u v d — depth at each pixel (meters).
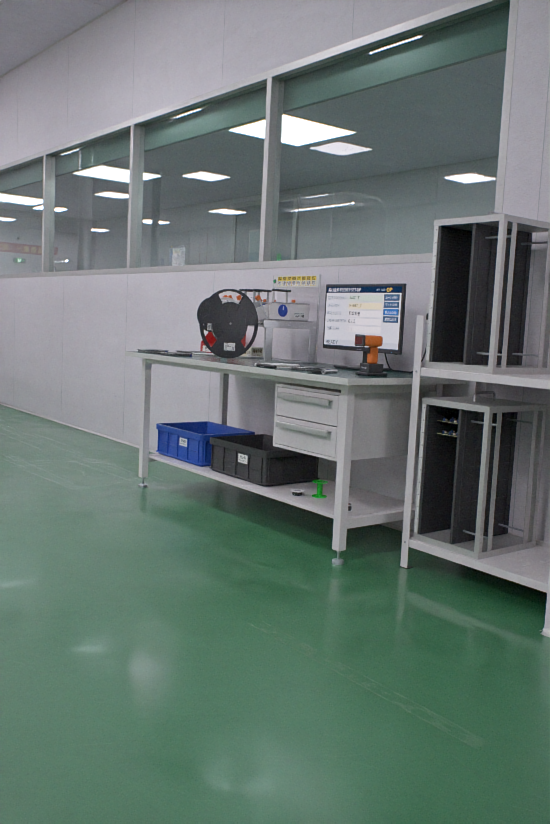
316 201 7.032
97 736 1.817
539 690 2.163
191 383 5.256
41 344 7.244
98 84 6.208
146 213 9.416
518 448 3.286
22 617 2.499
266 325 3.913
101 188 7.775
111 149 6.284
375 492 3.944
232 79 4.804
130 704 1.974
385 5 3.806
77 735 1.817
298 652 2.335
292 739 1.845
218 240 8.249
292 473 3.861
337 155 5.741
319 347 4.244
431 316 3.092
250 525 3.761
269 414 4.603
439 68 3.713
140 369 5.797
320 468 4.263
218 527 3.697
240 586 2.891
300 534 3.644
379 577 3.073
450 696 2.101
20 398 7.690
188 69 5.185
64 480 4.565
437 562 3.309
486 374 2.873
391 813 1.582
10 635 2.357
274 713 1.964
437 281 3.068
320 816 1.562
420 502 3.165
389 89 4.092
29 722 1.864
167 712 1.943
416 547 3.158
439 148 5.363
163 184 7.363
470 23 3.544
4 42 6.851
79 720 1.885
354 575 3.083
